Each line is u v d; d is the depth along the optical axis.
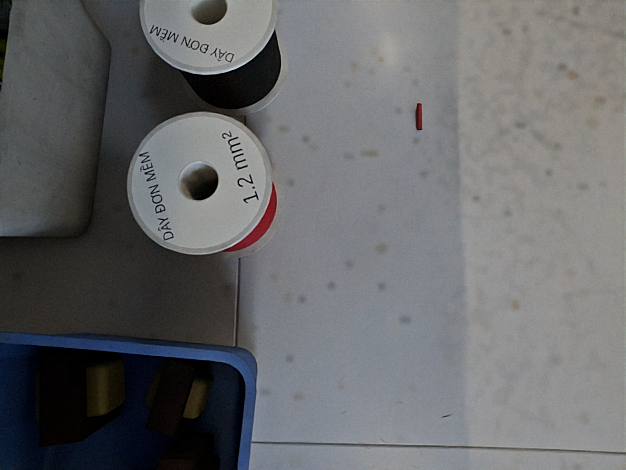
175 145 0.343
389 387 0.414
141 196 0.338
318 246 0.432
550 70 0.453
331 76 0.455
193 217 0.335
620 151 0.441
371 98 0.452
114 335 0.416
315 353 0.419
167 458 0.350
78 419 0.348
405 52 0.458
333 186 0.440
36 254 0.434
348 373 0.416
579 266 0.427
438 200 0.437
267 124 0.449
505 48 0.457
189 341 0.421
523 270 0.427
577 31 0.458
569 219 0.433
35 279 0.431
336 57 0.458
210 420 0.410
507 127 0.446
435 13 0.463
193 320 0.424
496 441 0.406
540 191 0.437
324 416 0.411
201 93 0.425
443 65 0.455
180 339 0.422
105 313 0.426
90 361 0.379
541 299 0.423
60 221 0.377
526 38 0.458
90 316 0.426
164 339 0.422
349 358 0.418
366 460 0.406
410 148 0.444
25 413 0.376
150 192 0.338
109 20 0.466
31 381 0.379
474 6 0.464
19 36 0.304
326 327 0.422
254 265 0.430
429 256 0.430
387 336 0.420
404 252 0.430
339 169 0.442
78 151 0.399
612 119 0.446
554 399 0.411
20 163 0.319
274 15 0.357
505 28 0.460
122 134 0.449
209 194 0.423
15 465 0.371
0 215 0.302
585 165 0.440
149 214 0.336
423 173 0.441
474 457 0.405
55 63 0.356
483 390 0.413
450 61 0.456
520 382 0.413
